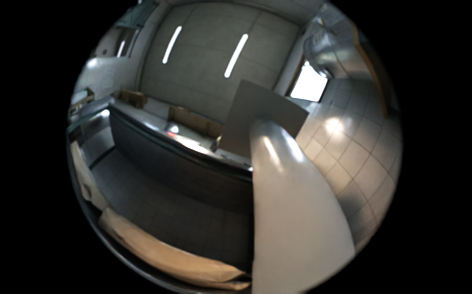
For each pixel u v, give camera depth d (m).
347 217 0.153
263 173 0.168
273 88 2.119
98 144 0.483
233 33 1.548
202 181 0.631
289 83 1.348
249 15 1.192
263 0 0.607
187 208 0.705
